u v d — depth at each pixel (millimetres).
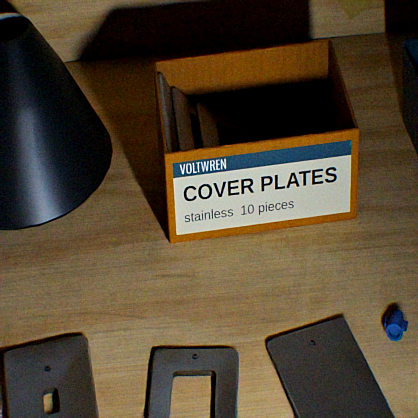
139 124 1204
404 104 1158
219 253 1064
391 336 980
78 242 1085
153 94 1239
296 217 1078
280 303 1016
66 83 1120
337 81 1112
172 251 1070
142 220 1101
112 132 1197
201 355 973
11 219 1094
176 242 1076
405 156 1146
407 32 1294
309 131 1176
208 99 1156
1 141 1087
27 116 1087
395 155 1147
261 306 1015
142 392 955
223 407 933
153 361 972
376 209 1094
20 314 1024
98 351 989
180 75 1141
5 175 1090
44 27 1271
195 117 1136
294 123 1179
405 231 1071
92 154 1130
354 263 1046
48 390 958
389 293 1018
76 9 1264
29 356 982
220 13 1276
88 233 1093
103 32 1278
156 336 997
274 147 1042
